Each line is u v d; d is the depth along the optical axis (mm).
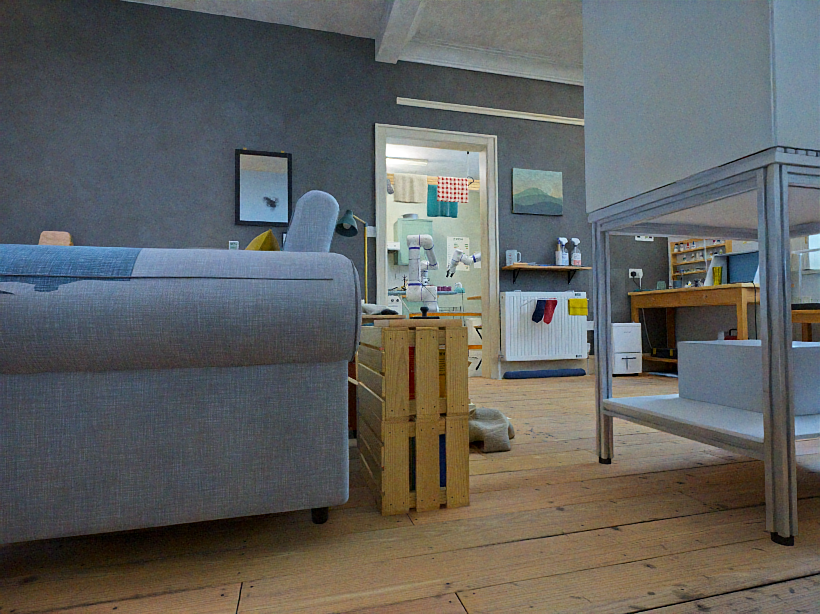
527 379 3821
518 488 1367
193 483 950
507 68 3991
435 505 1218
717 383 1458
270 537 1074
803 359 1294
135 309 868
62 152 3129
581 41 3773
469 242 7914
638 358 3943
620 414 1502
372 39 3713
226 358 950
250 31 3468
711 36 1156
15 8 3078
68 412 896
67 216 3127
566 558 966
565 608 800
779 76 1013
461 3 3294
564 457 1668
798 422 1203
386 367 1194
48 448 886
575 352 3976
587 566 934
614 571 915
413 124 3786
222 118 3401
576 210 4169
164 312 881
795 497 1016
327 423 1024
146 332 879
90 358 879
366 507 1241
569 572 915
